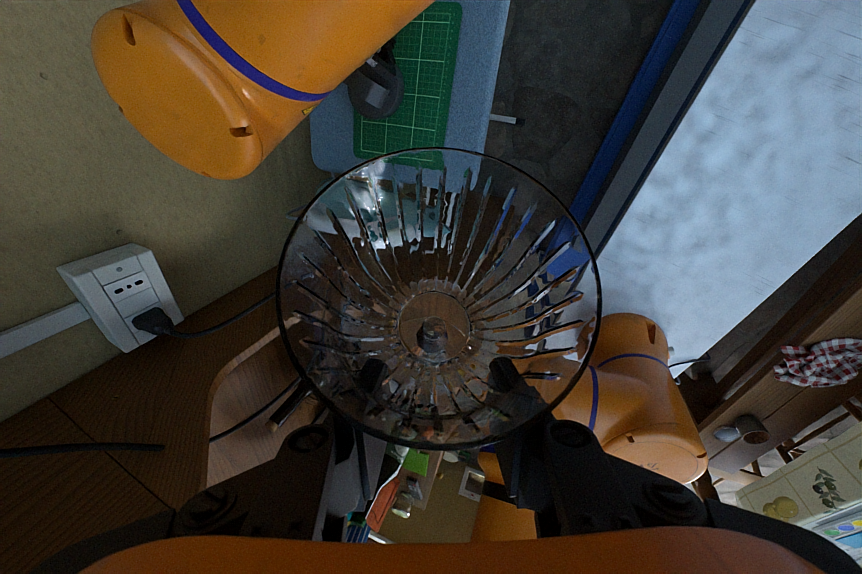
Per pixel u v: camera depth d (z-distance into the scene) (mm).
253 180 468
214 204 412
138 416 269
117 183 287
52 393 269
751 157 363
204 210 399
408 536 1967
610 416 392
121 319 292
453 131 418
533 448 63
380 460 86
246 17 101
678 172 410
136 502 207
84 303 270
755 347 971
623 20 805
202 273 425
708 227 430
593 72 908
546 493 59
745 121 347
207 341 376
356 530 1338
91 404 268
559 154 1088
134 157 295
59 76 218
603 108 953
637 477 52
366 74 391
